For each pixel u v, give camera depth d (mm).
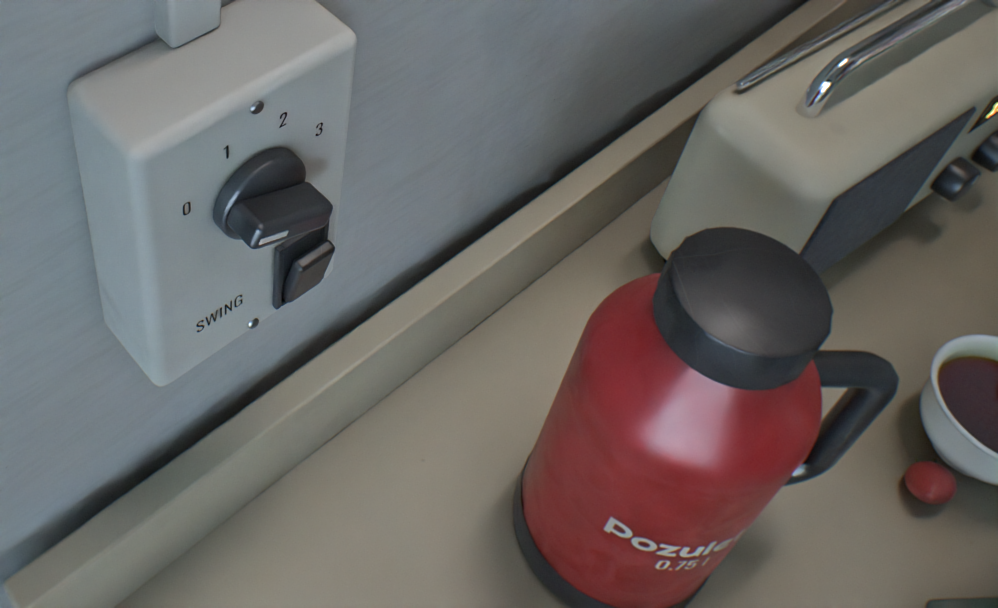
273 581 547
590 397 449
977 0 661
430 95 503
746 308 404
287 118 349
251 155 348
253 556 556
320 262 401
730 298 407
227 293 392
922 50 626
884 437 615
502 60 532
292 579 548
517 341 653
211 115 322
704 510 437
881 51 579
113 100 323
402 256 596
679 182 639
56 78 329
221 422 565
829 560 563
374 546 561
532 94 583
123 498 506
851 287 689
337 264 545
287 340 559
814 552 566
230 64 336
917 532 576
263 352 548
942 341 662
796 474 526
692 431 417
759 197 586
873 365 458
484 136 573
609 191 677
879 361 461
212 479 521
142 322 377
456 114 534
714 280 412
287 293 414
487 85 538
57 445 464
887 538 573
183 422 534
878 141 577
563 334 658
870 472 599
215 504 544
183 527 533
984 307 681
